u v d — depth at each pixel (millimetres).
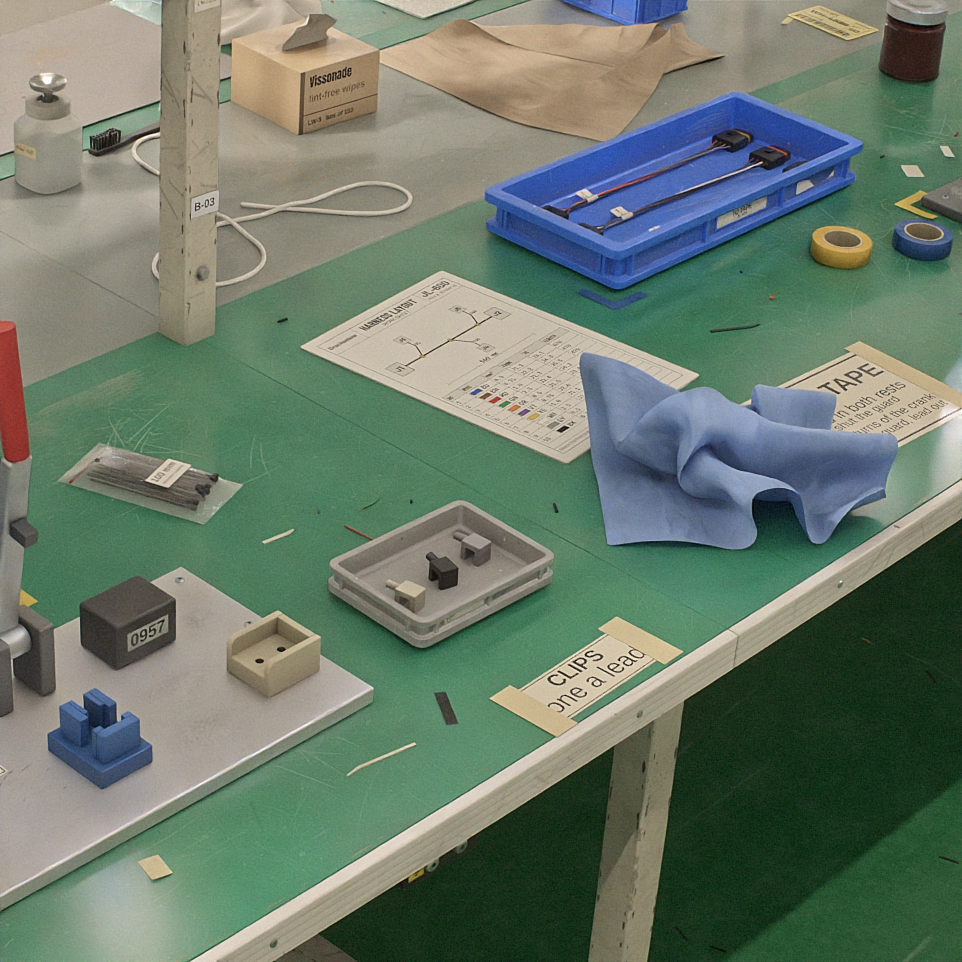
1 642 1779
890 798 3094
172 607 1876
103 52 2902
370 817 1756
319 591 1991
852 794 3097
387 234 2542
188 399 2235
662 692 1919
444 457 2177
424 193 2630
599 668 1924
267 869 1701
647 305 2442
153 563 2010
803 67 3004
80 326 2340
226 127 2746
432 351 2333
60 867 1672
